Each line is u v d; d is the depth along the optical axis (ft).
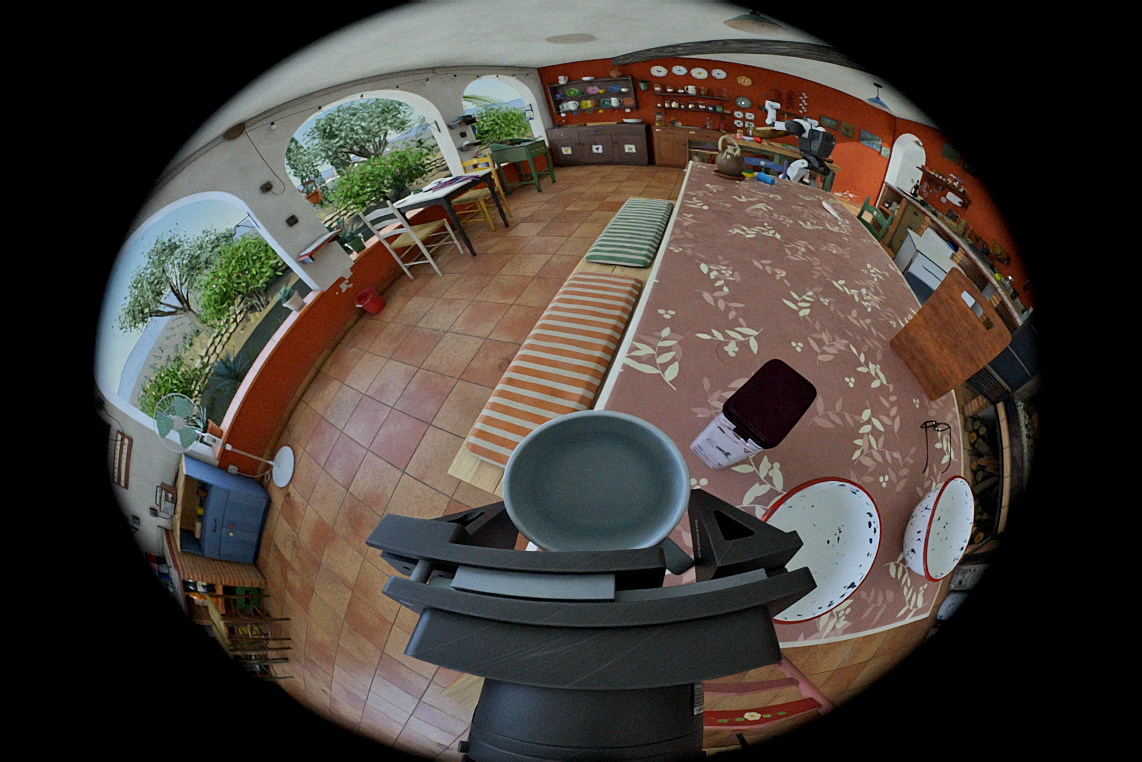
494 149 8.048
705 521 0.286
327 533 3.560
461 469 2.543
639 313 1.934
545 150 8.780
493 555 0.201
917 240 1.658
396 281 7.599
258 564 2.951
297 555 3.241
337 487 4.105
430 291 6.786
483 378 4.906
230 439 3.583
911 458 0.954
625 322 3.089
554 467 0.480
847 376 1.407
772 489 1.184
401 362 5.521
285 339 4.883
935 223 2.456
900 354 1.337
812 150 3.356
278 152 2.123
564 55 4.579
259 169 2.022
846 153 5.226
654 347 1.773
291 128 1.853
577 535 0.390
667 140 9.024
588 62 5.690
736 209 2.776
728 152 3.063
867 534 0.665
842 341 1.553
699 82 5.445
